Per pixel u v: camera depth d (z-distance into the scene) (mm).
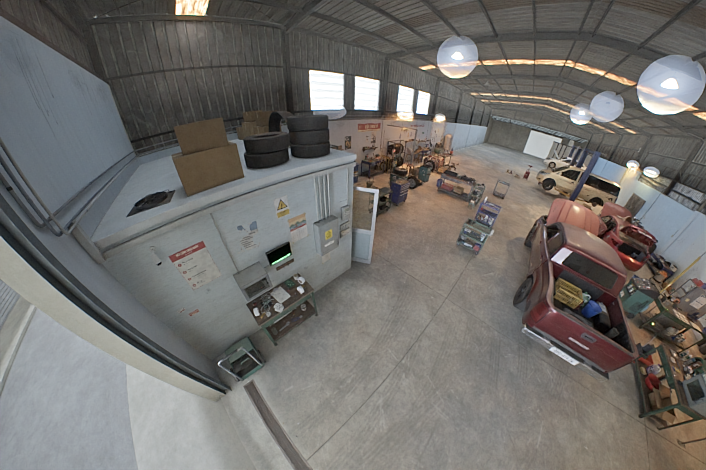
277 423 2158
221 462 1600
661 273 3528
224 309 2515
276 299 2874
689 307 1844
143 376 2226
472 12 3413
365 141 9080
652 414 1198
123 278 1375
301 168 2420
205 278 2109
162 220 1486
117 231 1209
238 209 2082
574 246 2701
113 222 1331
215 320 2465
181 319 2042
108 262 1227
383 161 10182
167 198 1702
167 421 1824
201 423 1926
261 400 2330
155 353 1358
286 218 2661
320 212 3093
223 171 1909
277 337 3018
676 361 1294
